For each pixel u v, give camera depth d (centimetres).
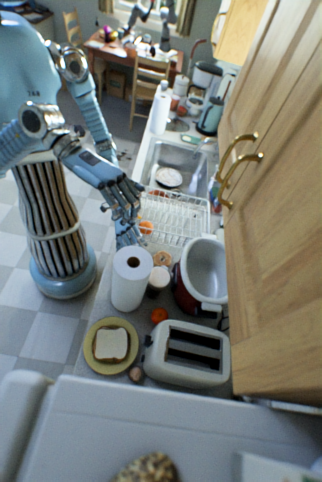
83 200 236.4
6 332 157.2
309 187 28.4
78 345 161.3
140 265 69.6
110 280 95.1
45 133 47.2
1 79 67.4
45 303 172.7
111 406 27.1
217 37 128.4
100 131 95.1
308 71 33.6
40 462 23.4
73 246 138.7
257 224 39.4
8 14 65.8
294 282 27.8
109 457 24.6
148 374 75.0
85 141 291.8
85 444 24.8
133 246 72.9
